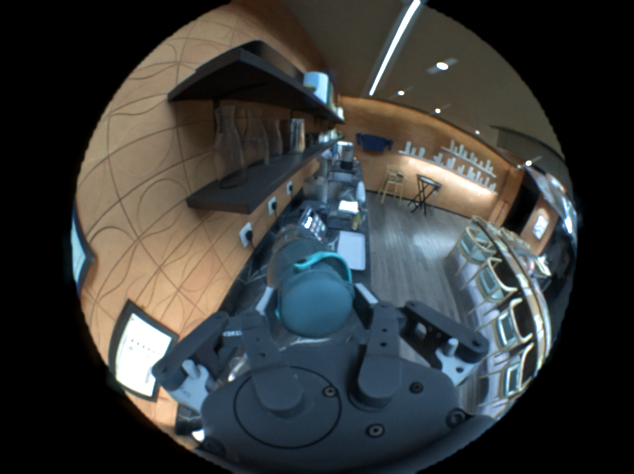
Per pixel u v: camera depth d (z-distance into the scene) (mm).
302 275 103
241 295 622
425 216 3228
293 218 1129
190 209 324
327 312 93
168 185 230
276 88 291
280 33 261
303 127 609
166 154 194
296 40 395
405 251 2238
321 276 100
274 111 599
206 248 415
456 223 3187
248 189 325
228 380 305
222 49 137
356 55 751
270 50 144
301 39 424
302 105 621
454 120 1793
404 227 2762
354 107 2624
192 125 232
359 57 783
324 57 854
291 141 617
